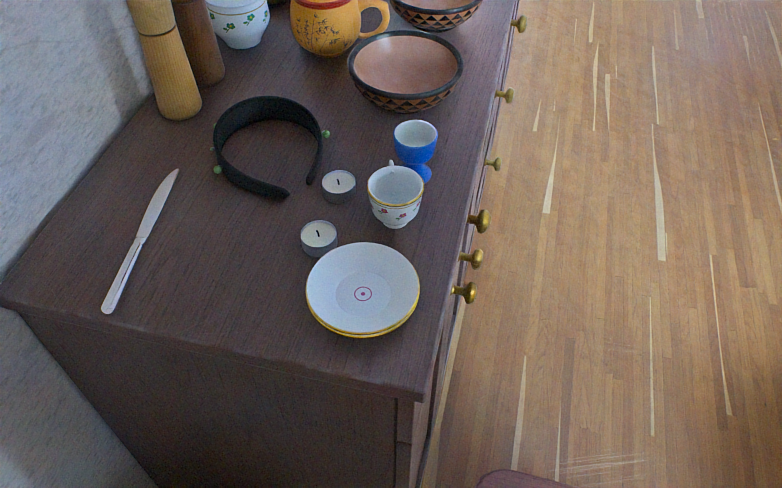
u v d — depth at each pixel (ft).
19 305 2.058
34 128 2.181
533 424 4.722
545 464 4.524
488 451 4.584
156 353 2.177
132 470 3.311
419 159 2.291
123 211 2.308
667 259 5.776
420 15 2.889
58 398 2.586
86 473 2.887
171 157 2.501
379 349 1.940
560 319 5.338
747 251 5.847
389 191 2.292
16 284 2.087
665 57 7.926
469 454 4.568
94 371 2.445
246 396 2.272
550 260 5.756
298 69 2.899
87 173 2.512
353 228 2.263
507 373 5.001
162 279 2.107
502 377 4.977
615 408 4.811
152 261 2.156
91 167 2.530
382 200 2.287
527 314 5.369
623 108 7.234
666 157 6.691
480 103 2.745
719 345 5.182
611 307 5.423
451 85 2.499
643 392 4.900
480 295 5.494
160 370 2.281
